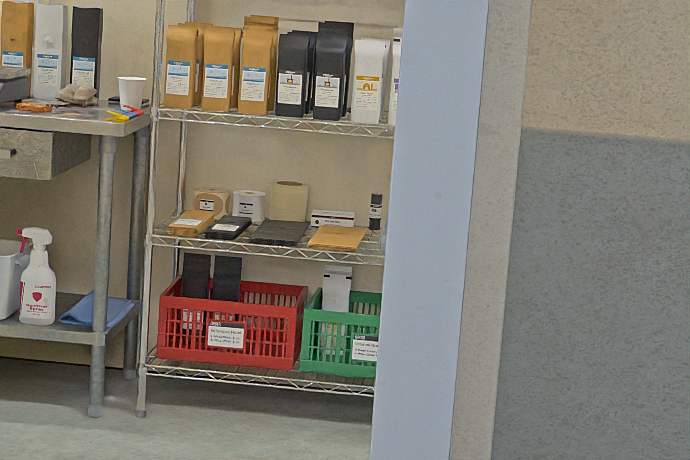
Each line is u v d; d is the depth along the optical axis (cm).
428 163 76.5
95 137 491.2
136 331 493.0
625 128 166.4
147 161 490.8
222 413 467.5
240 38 454.9
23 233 452.3
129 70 486.5
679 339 169.7
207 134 487.4
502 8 164.2
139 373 455.4
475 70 75.5
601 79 165.8
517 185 168.7
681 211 167.3
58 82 476.8
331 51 438.4
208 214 471.8
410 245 77.2
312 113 481.7
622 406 171.6
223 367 499.7
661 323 169.6
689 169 166.5
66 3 484.9
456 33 75.3
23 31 475.5
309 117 483.1
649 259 168.5
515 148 166.6
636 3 164.1
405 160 76.5
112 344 502.3
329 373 457.8
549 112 167.0
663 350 170.1
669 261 168.4
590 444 172.7
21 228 498.8
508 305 171.0
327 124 482.9
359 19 476.4
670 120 165.8
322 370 457.2
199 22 481.6
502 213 167.9
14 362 505.0
